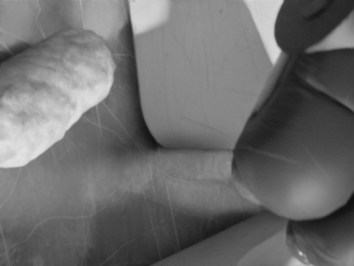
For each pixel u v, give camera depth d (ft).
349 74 0.209
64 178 0.686
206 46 0.735
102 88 0.638
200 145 0.792
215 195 0.975
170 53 0.767
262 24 0.689
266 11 0.685
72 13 0.721
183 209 0.891
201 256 0.767
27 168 0.638
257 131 0.217
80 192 0.706
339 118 0.207
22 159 0.555
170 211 0.862
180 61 0.759
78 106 0.602
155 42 0.779
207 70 0.737
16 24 0.642
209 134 0.759
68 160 0.694
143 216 0.806
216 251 0.780
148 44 0.786
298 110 0.209
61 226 0.674
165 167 0.861
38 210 0.646
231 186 1.024
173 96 0.770
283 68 0.224
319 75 0.211
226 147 0.775
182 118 0.767
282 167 0.207
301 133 0.206
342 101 0.209
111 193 0.754
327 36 0.210
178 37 0.758
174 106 0.770
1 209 0.602
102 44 0.644
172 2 0.759
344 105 0.209
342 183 0.209
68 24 0.714
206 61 0.737
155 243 0.824
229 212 1.010
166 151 0.867
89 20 0.747
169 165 0.870
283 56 0.231
